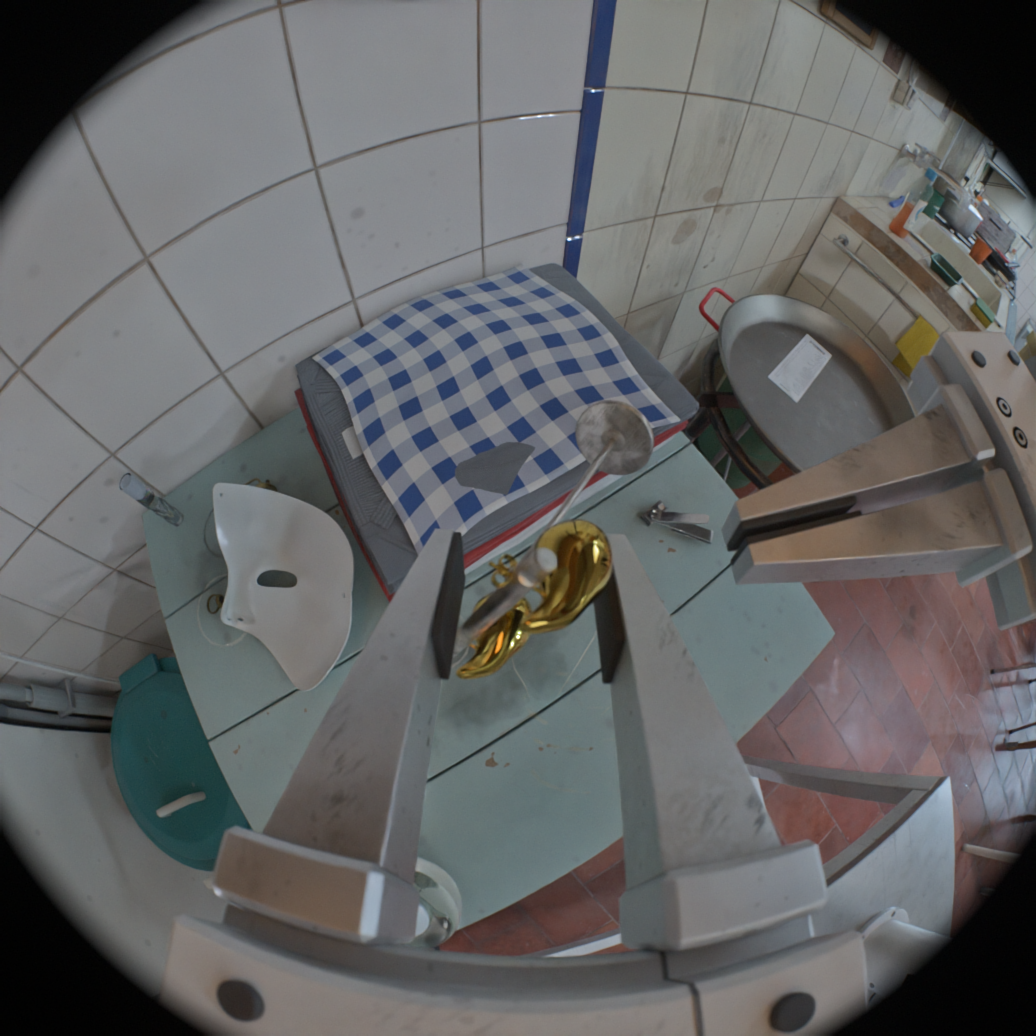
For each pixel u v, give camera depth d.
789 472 1.370
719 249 0.666
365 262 0.360
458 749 0.326
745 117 0.389
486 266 0.452
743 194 0.549
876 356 0.575
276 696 0.333
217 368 0.346
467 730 0.332
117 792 0.481
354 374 0.374
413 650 0.076
